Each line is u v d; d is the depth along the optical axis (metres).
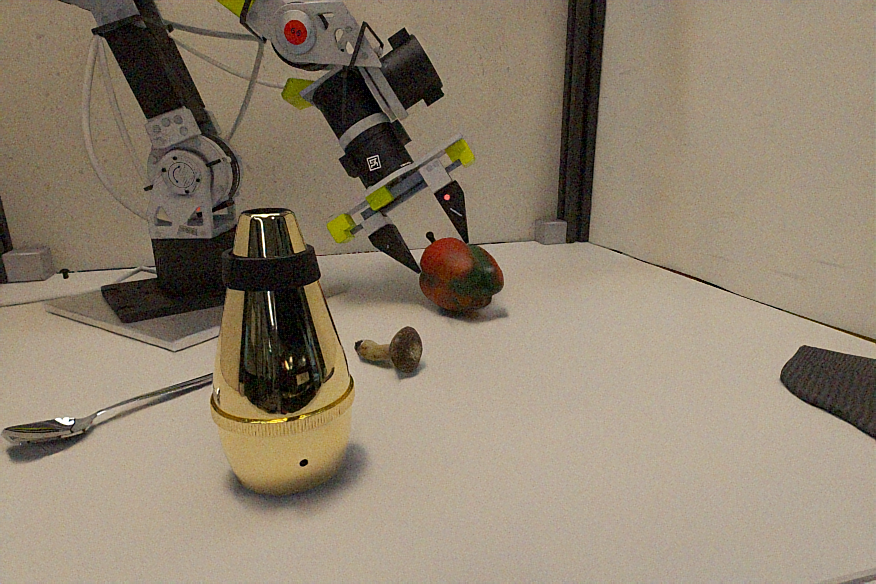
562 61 0.876
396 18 0.788
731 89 0.625
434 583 0.238
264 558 0.253
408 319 0.562
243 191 0.792
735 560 0.250
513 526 0.271
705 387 0.411
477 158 0.880
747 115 0.605
